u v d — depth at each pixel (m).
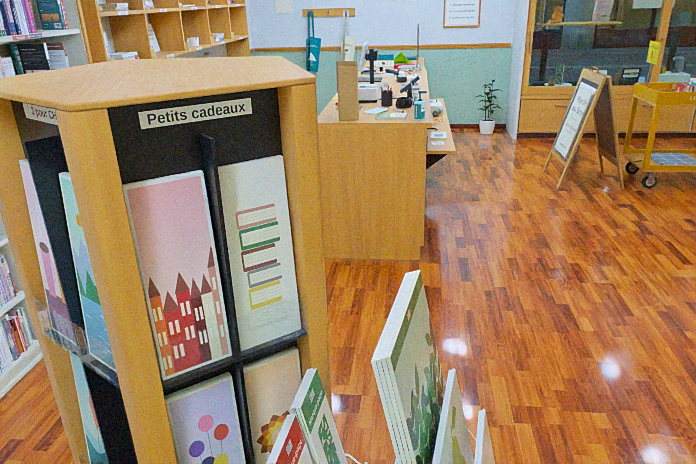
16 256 0.580
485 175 5.364
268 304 0.569
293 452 0.474
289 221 0.558
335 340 2.870
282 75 0.512
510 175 5.343
